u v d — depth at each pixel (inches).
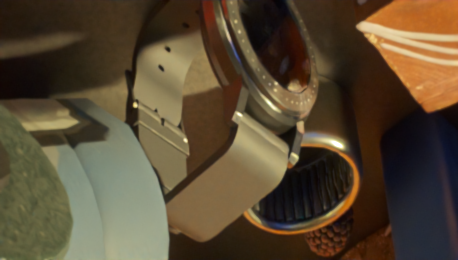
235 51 11.80
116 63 14.44
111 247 2.65
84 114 2.91
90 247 2.54
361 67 15.00
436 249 14.60
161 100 13.89
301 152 16.19
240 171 12.01
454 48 13.48
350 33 14.50
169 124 13.72
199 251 17.74
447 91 14.02
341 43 14.62
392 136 15.89
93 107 3.01
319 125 14.43
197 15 13.80
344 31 14.46
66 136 2.68
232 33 11.82
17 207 2.23
